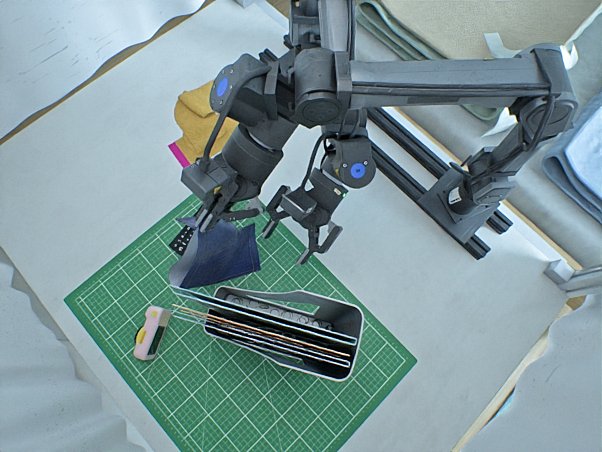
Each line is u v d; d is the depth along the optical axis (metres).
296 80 0.432
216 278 0.763
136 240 0.810
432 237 0.844
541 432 0.594
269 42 0.992
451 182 0.848
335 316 0.655
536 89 0.403
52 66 0.842
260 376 0.738
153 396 0.718
